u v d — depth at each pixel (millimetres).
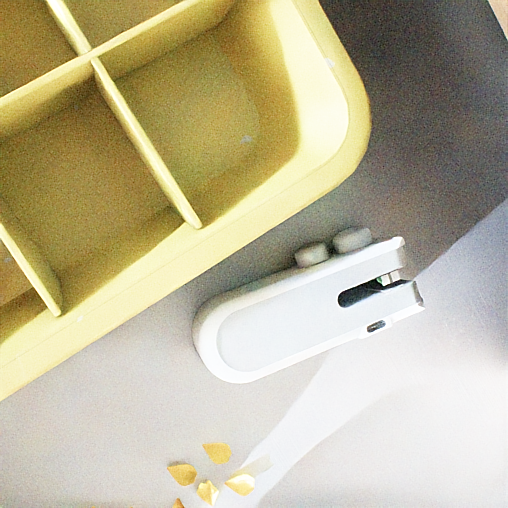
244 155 231
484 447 264
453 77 255
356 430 249
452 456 260
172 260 184
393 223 250
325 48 193
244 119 231
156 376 228
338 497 248
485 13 258
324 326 207
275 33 204
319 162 197
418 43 250
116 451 225
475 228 259
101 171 219
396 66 248
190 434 232
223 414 235
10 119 190
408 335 253
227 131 230
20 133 212
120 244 218
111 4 218
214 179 228
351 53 243
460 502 261
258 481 239
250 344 201
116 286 184
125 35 183
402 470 254
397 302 214
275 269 238
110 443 225
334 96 199
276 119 228
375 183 248
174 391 230
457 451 260
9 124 194
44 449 219
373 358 250
